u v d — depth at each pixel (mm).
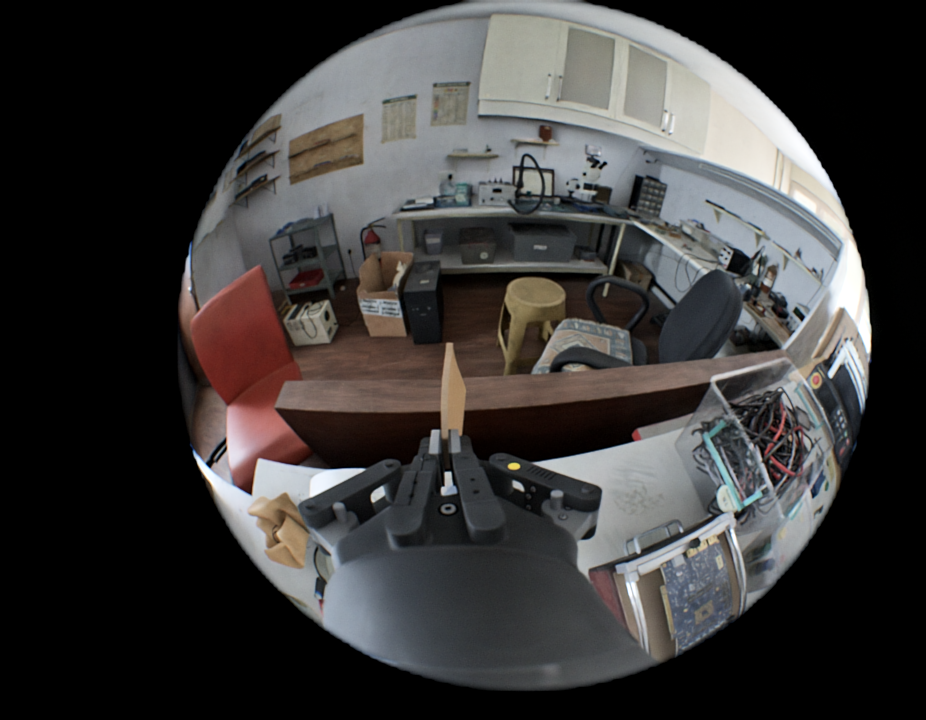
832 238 483
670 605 161
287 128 1021
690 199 1831
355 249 2147
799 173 1645
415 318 1539
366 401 423
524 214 1585
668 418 620
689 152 1732
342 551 51
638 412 556
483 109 1384
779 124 841
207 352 471
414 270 1613
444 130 1640
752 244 1319
